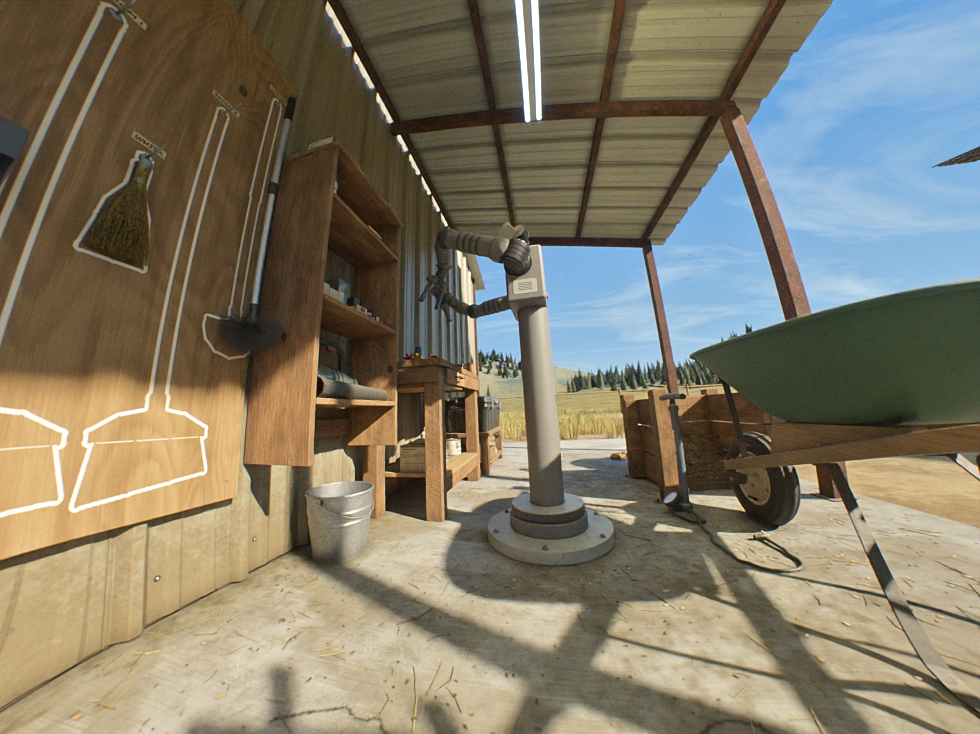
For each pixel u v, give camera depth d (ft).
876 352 1.648
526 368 4.311
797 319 1.987
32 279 1.560
